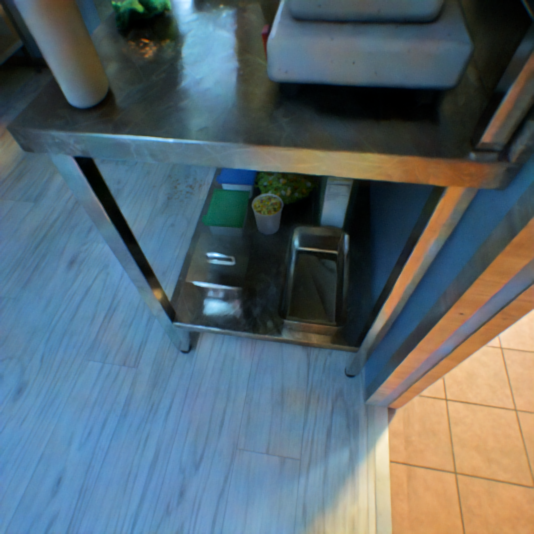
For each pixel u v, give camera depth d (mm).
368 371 1073
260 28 592
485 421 1037
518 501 929
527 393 1077
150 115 461
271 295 1026
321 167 429
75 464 1011
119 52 561
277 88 486
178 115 459
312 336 951
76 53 425
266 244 1131
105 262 1413
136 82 509
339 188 950
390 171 418
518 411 1049
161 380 1139
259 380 1128
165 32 596
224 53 548
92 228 1517
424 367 755
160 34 592
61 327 1257
